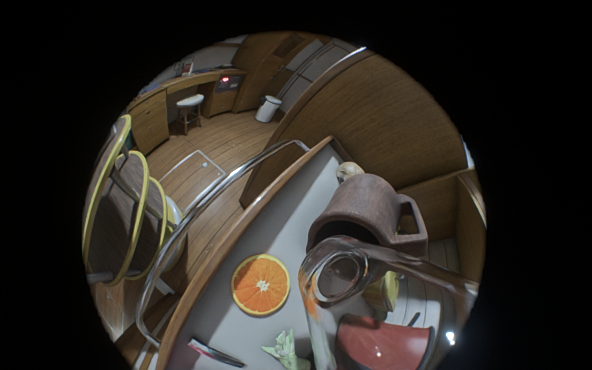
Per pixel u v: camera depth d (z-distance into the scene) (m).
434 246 0.222
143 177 0.181
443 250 0.169
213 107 0.746
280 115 1.578
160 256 0.086
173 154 0.698
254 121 1.257
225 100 0.762
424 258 0.253
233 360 0.089
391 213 0.104
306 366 0.115
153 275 0.077
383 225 0.087
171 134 0.643
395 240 0.079
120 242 0.120
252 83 0.637
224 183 0.138
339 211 0.106
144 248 0.301
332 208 0.118
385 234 0.084
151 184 0.333
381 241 0.087
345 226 0.220
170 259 0.536
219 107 0.819
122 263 0.117
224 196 0.969
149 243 0.322
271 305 0.135
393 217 0.106
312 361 0.135
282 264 0.152
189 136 0.782
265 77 0.608
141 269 0.272
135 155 0.132
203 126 0.868
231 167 1.029
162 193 0.377
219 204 0.939
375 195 0.112
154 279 0.077
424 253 0.056
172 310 0.424
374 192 0.115
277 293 0.142
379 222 0.088
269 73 0.547
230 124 1.060
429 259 0.229
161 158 0.619
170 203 0.567
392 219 0.101
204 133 0.881
